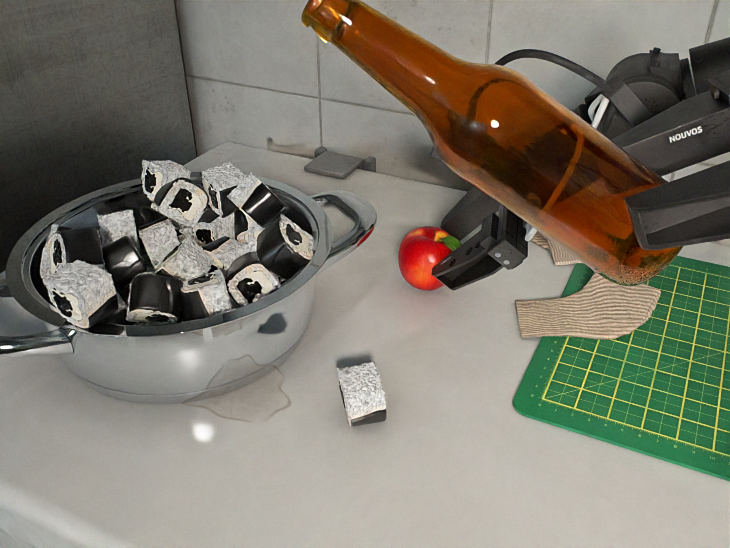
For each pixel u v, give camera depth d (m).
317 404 0.579
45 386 0.599
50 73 0.907
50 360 0.628
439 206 0.861
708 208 0.349
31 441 0.548
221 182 0.638
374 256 0.767
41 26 0.879
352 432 0.553
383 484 0.510
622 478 0.513
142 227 0.652
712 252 0.768
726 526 0.478
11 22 0.841
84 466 0.526
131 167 1.076
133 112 1.052
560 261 0.747
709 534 0.473
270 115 1.121
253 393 0.590
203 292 0.560
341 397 0.585
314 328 0.663
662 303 0.686
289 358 0.627
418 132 1.016
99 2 0.948
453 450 0.536
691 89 0.520
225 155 0.992
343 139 1.080
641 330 0.651
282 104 1.100
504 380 0.601
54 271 0.563
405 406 0.576
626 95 0.512
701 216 0.350
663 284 0.713
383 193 0.891
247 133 1.160
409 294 0.707
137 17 1.014
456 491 0.504
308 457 0.532
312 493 0.504
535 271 0.740
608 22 0.831
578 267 0.740
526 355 0.628
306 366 0.618
